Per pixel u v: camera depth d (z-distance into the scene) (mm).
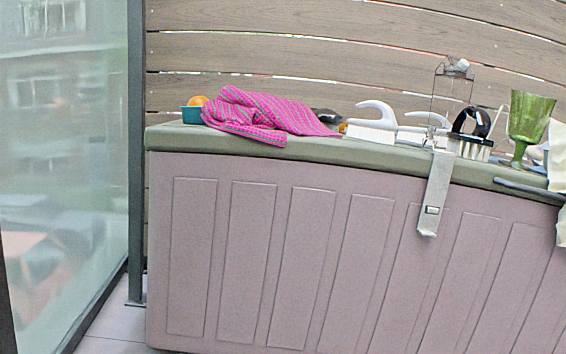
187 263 925
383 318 861
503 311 765
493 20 826
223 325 980
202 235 883
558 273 682
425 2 871
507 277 728
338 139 713
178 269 937
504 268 722
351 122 800
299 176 769
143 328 1201
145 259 1563
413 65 975
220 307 958
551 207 631
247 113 743
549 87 855
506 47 850
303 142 725
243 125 750
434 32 906
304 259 848
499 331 789
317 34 1015
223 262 905
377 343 895
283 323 936
